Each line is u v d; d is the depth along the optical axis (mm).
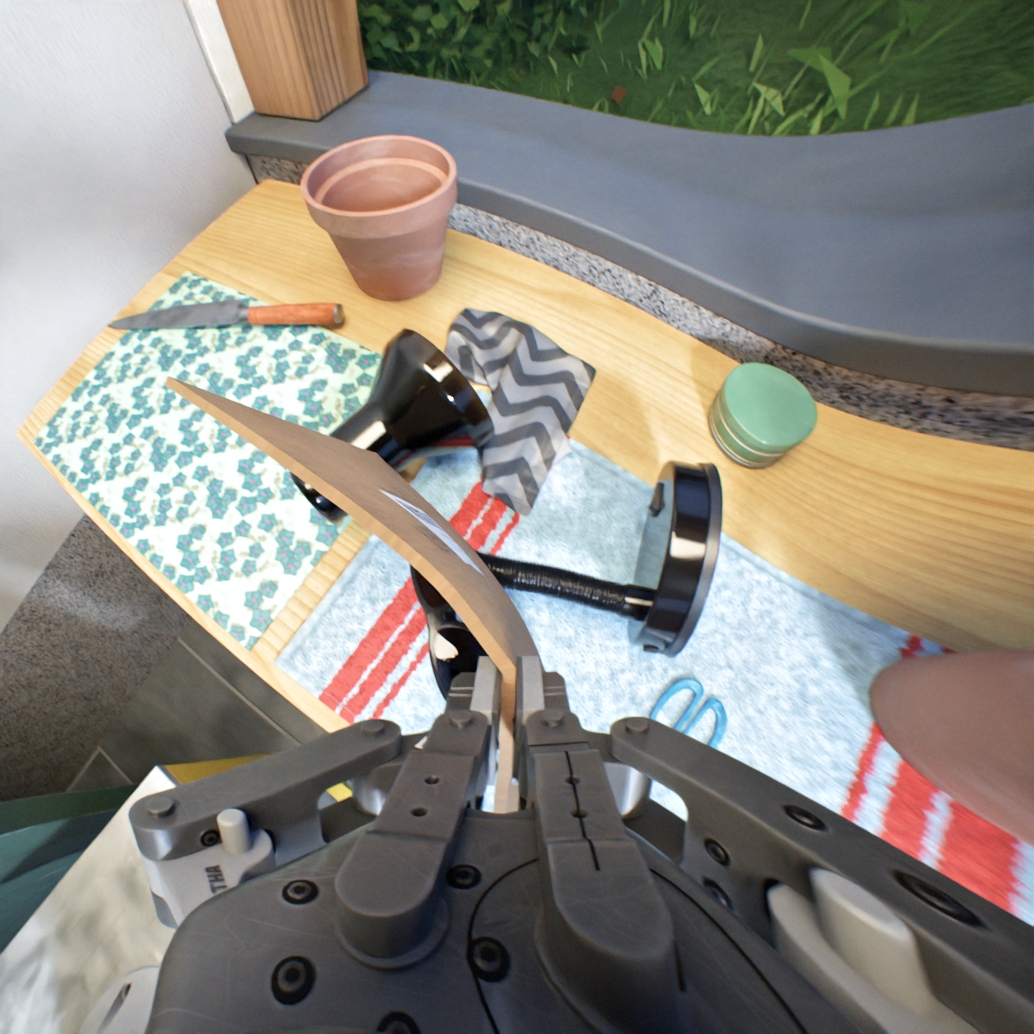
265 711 1213
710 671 347
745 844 64
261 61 558
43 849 611
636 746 86
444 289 545
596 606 331
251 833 83
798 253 390
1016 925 54
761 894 63
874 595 342
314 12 504
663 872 56
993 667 265
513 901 56
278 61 544
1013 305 336
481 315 520
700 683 342
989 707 257
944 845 288
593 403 461
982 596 333
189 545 483
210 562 472
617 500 418
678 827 83
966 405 374
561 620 392
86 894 447
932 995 54
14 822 493
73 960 426
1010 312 334
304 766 95
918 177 394
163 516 501
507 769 136
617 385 463
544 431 448
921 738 284
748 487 398
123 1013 376
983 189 377
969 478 364
